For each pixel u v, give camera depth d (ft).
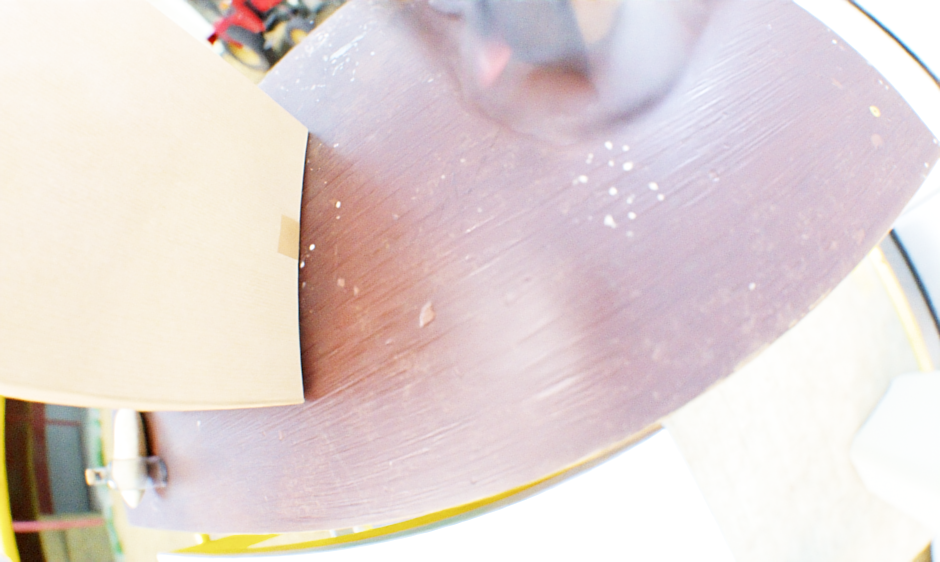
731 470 1.921
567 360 0.411
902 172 0.224
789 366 1.934
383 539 0.497
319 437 0.535
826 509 1.318
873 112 0.260
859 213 0.266
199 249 0.430
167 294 0.356
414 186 0.593
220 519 0.606
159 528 0.775
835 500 1.299
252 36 10.678
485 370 0.452
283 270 0.607
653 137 0.437
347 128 0.737
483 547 0.418
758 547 1.529
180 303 0.374
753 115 0.372
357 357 0.544
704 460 2.059
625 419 0.360
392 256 0.569
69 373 0.189
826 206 0.297
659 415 0.344
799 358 1.904
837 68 0.301
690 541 0.303
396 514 0.438
